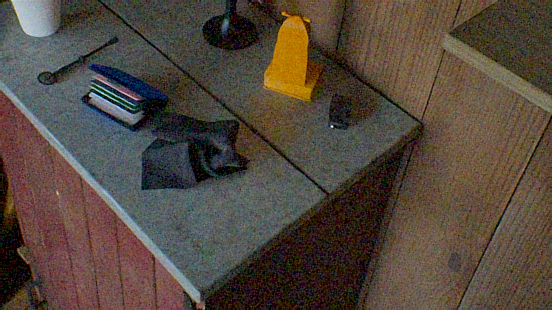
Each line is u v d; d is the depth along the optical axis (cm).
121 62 110.6
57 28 114.3
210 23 119.1
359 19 107.8
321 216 102.4
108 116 100.0
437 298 123.9
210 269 84.2
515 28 66.1
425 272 123.2
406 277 128.1
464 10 92.3
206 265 84.6
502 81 62.1
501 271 108.8
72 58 110.2
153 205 90.4
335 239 112.6
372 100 109.8
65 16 117.9
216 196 92.5
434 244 118.0
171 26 118.8
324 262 114.9
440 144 106.5
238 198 92.6
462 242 112.5
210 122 102.3
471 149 102.2
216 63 112.7
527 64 62.1
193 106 104.8
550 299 103.8
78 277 132.3
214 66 112.1
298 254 104.0
